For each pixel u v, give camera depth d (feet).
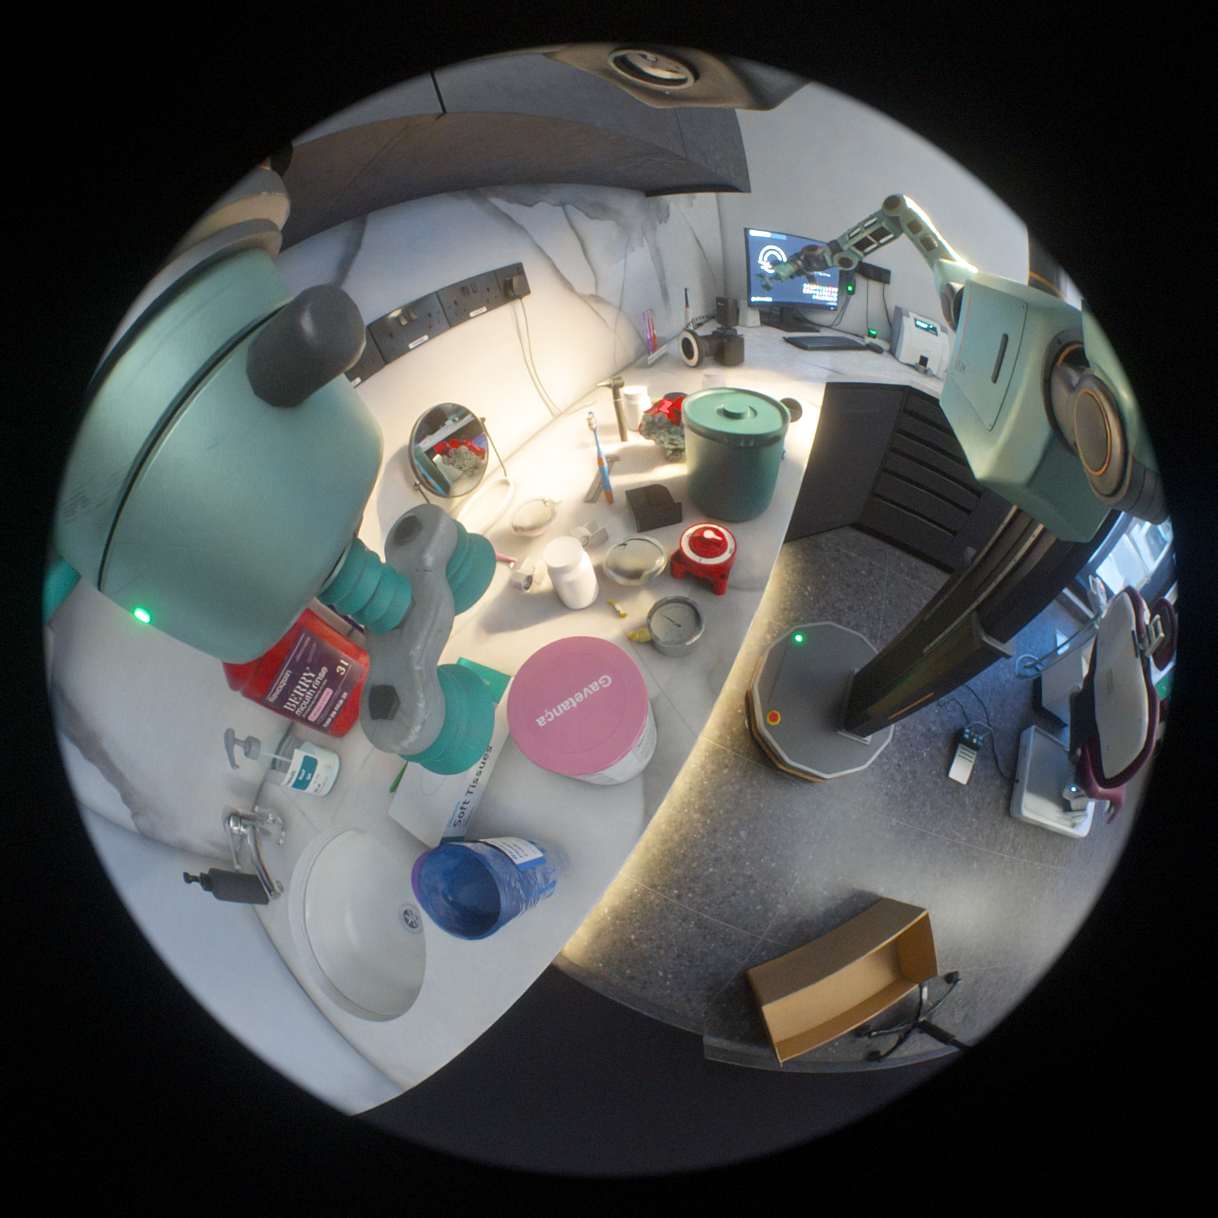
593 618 1.523
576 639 0.914
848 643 3.449
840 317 3.428
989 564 1.165
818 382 2.486
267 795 1.248
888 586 4.558
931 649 1.688
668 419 1.760
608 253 2.019
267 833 0.991
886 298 2.604
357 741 1.382
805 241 2.307
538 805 1.139
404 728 0.209
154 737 0.547
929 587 4.360
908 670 1.959
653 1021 1.888
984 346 0.461
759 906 2.788
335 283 0.763
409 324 1.240
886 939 1.526
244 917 0.624
